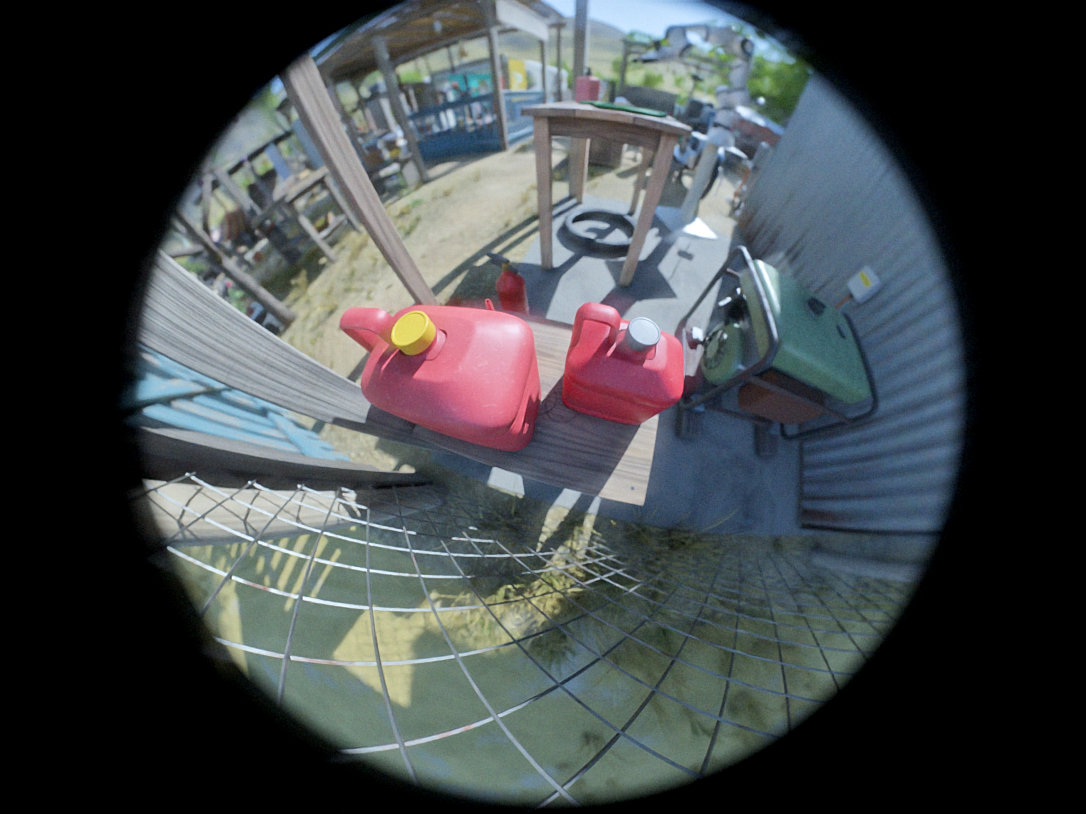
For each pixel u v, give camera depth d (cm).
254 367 12.9
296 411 19.6
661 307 102.7
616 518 69.5
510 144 235.9
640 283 108.8
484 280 110.9
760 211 110.4
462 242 126.8
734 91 38.1
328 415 25.1
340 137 12.8
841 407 53.2
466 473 75.8
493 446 36.4
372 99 272.5
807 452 67.5
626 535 67.3
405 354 23.0
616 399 34.0
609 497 40.6
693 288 109.0
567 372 33.2
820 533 55.9
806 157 48.6
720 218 151.9
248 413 40.8
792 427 77.9
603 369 30.6
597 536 67.7
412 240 133.6
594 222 132.6
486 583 56.6
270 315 99.3
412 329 20.5
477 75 307.7
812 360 33.9
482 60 189.8
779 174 78.2
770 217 99.3
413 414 23.5
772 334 34.7
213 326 7.4
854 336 37.7
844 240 44.6
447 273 114.9
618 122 40.8
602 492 41.1
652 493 72.1
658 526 67.8
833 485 48.0
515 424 27.7
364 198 22.7
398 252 35.2
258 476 16.5
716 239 133.4
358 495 35.7
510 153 221.8
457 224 137.4
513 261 116.3
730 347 58.8
